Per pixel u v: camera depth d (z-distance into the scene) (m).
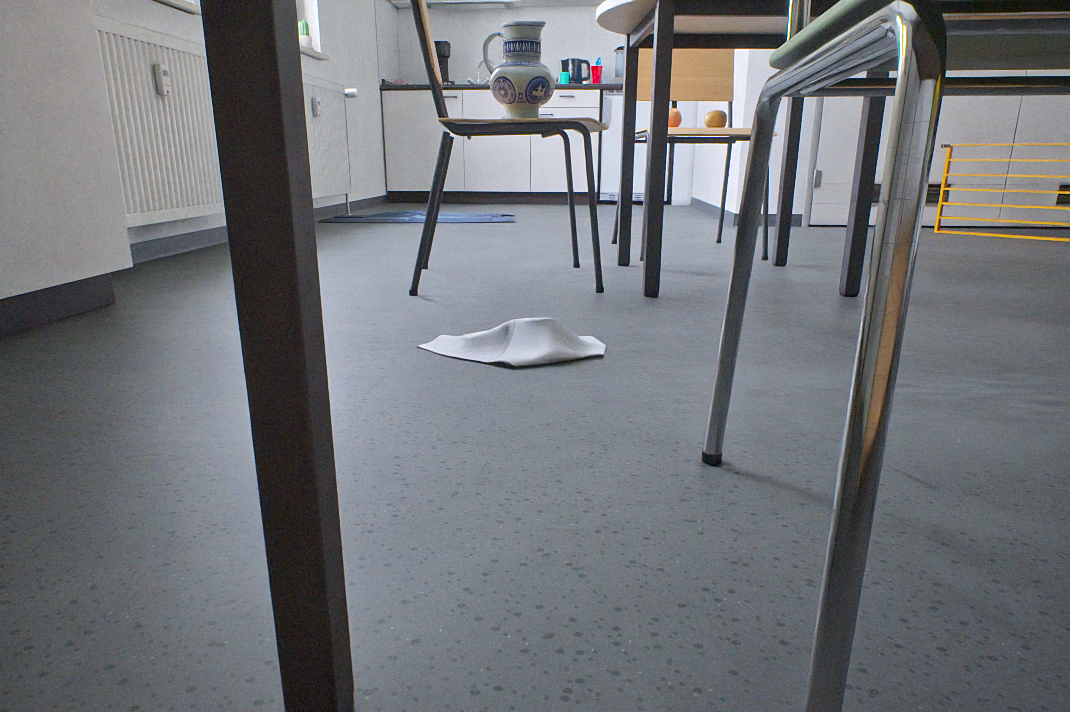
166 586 0.599
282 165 0.342
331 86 3.784
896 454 0.868
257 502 0.744
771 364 1.242
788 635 0.540
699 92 2.726
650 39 2.152
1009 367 1.228
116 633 0.540
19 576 0.613
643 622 0.554
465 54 5.570
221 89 0.333
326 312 1.644
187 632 0.541
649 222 1.779
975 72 3.405
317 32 3.969
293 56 0.347
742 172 3.628
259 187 0.345
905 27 0.334
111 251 1.630
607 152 5.161
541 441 0.905
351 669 0.460
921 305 1.737
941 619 0.559
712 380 1.153
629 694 0.480
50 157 1.437
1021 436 0.925
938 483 0.791
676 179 5.175
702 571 0.623
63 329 1.479
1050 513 0.725
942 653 0.520
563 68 5.323
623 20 1.936
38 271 1.413
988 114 3.452
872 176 1.752
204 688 0.485
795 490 0.774
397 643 0.530
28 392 1.087
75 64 1.501
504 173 5.241
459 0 5.261
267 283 0.359
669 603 0.578
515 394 1.083
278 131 0.337
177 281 2.043
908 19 0.333
